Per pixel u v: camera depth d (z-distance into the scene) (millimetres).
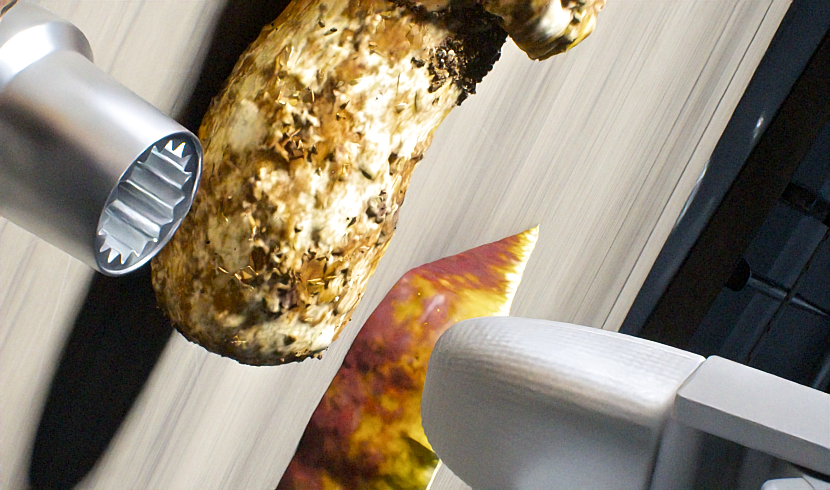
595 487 210
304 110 320
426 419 225
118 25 305
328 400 467
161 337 376
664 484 208
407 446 461
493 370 216
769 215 2365
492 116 469
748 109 2134
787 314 2669
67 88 246
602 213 594
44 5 285
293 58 323
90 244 242
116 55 309
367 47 319
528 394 213
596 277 626
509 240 524
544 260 567
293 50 323
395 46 320
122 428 382
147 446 396
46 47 250
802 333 2666
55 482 369
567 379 212
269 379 434
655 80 570
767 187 2117
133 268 255
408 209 453
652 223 652
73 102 244
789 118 2118
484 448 218
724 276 2126
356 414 465
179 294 335
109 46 306
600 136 552
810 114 2111
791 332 2668
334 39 320
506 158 493
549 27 323
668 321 2136
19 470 354
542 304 589
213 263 329
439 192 465
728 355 2660
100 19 300
